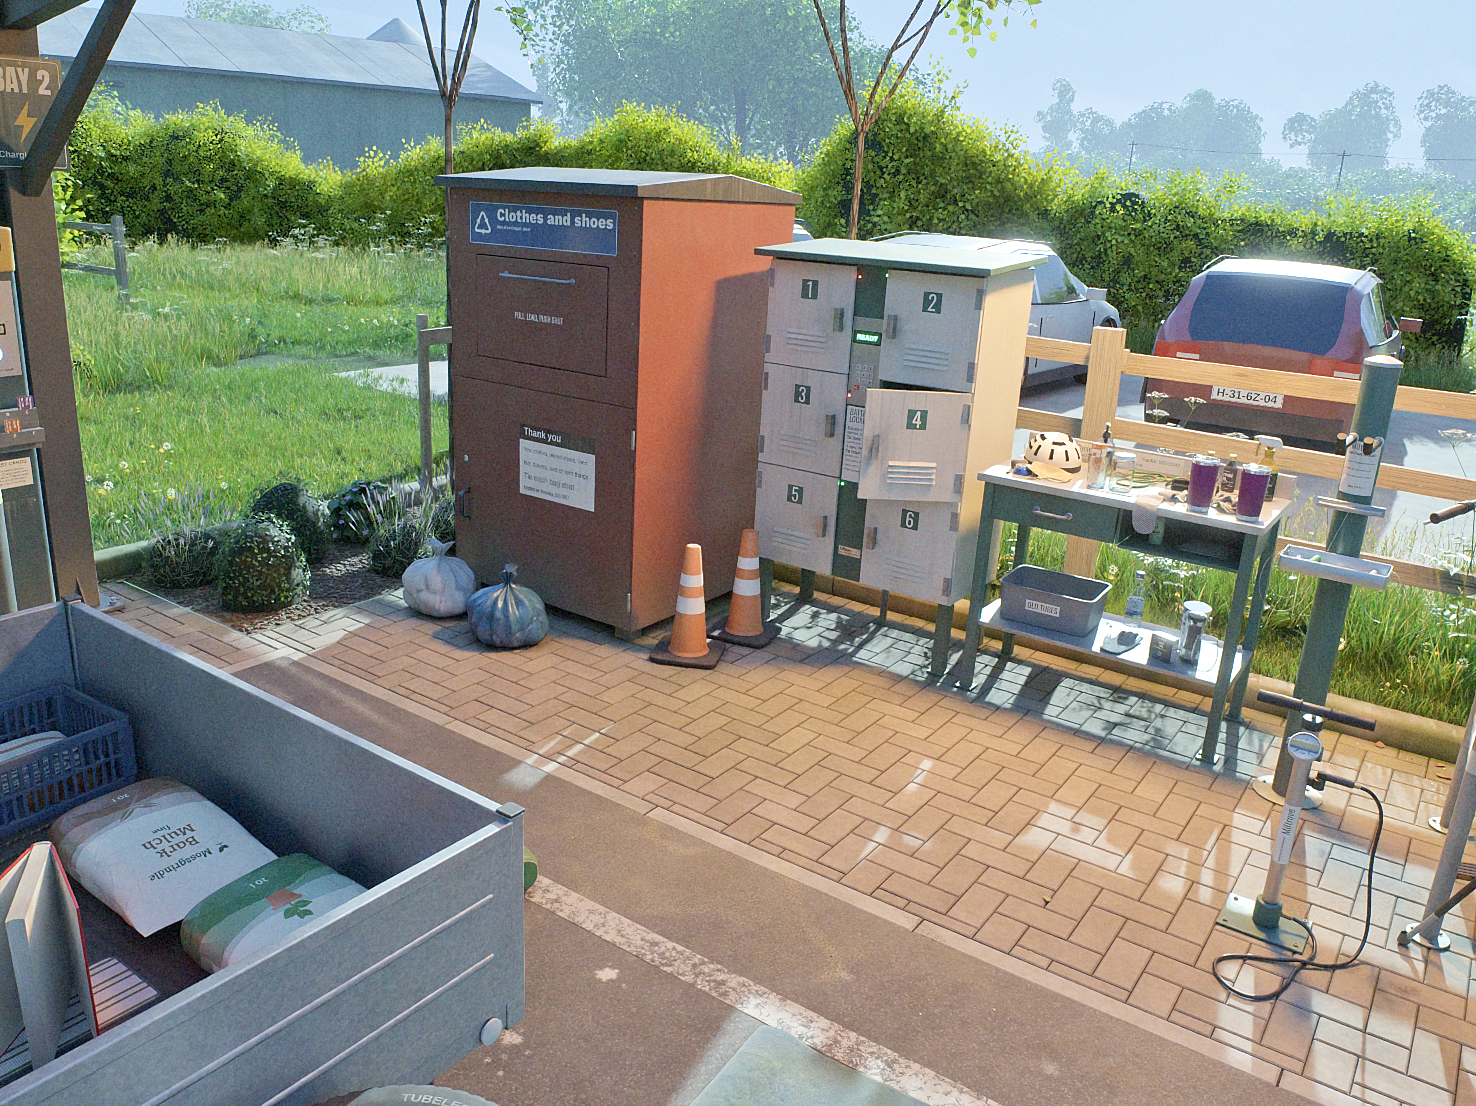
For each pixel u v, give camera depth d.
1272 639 4.857
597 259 4.300
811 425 4.578
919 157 17.263
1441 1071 2.502
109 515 5.563
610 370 4.384
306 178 23.497
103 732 2.508
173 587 4.988
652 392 4.401
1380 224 13.913
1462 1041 2.599
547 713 4.024
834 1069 2.436
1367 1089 2.443
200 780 2.514
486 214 4.582
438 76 5.557
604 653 4.567
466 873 1.830
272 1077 1.583
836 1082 2.399
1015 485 4.092
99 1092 1.359
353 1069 1.712
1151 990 2.741
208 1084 1.493
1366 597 4.930
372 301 15.185
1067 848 3.344
